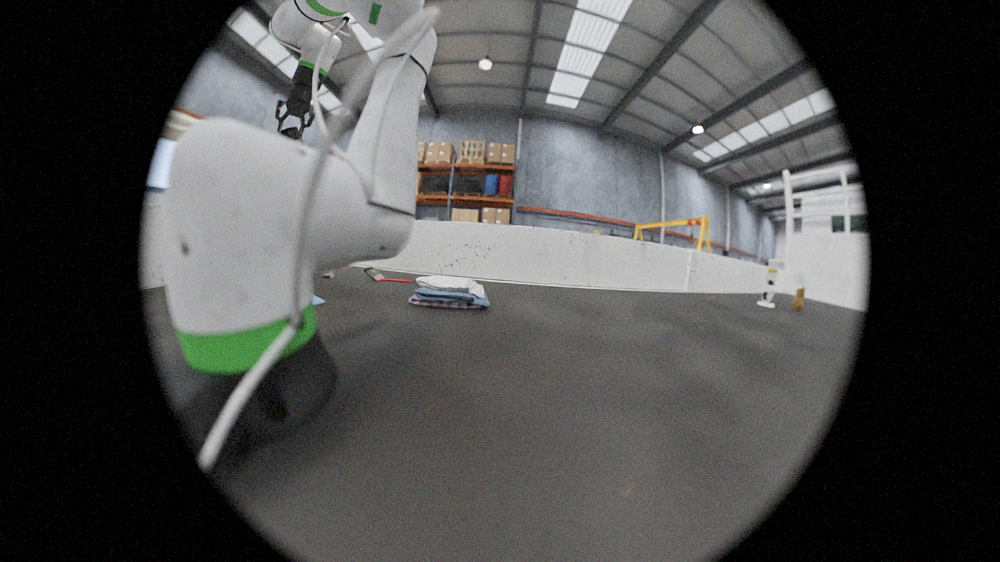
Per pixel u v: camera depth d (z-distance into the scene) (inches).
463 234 31.10
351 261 6.82
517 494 2.70
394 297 17.34
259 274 2.51
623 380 7.30
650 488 2.14
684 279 30.55
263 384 2.25
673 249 30.00
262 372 2.07
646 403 5.50
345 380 5.50
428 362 8.30
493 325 13.83
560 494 2.63
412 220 10.23
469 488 2.79
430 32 7.60
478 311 16.54
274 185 2.64
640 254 30.40
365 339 8.98
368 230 6.71
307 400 3.27
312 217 4.08
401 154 8.38
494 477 3.19
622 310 18.66
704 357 7.71
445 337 11.15
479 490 2.77
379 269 31.27
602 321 15.46
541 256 31.06
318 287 15.68
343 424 3.59
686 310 17.87
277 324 2.98
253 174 2.01
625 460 3.28
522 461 3.74
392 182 8.21
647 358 8.95
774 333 7.38
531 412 5.79
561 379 7.82
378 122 6.06
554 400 6.43
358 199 5.88
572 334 12.87
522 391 6.99
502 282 30.71
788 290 26.25
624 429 4.49
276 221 2.91
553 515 2.08
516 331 13.08
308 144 230.30
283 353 3.01
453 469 3.29
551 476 3.20
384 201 7.68
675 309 18.52
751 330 9.41
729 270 29.68
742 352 6.81
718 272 29.91
